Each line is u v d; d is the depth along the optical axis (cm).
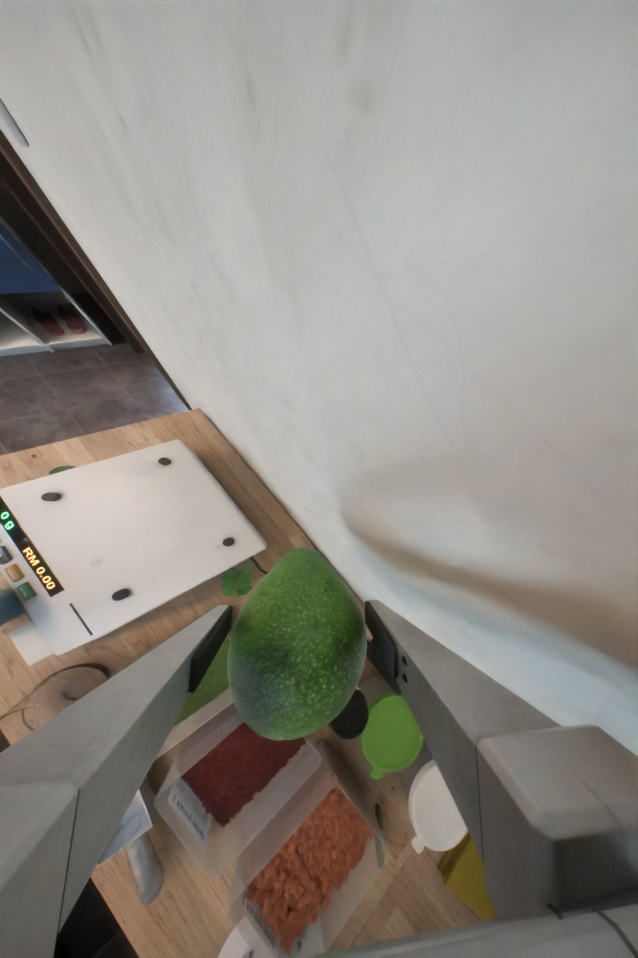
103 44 5.6
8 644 30.2
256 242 5.9
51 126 11.8
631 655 5.0
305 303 5.9
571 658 6.7
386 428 6.5
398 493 8.3
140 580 29.8
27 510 29.2
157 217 9.2
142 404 131.4
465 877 33.3
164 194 7.7
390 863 32.7
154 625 34.8
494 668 12.1
